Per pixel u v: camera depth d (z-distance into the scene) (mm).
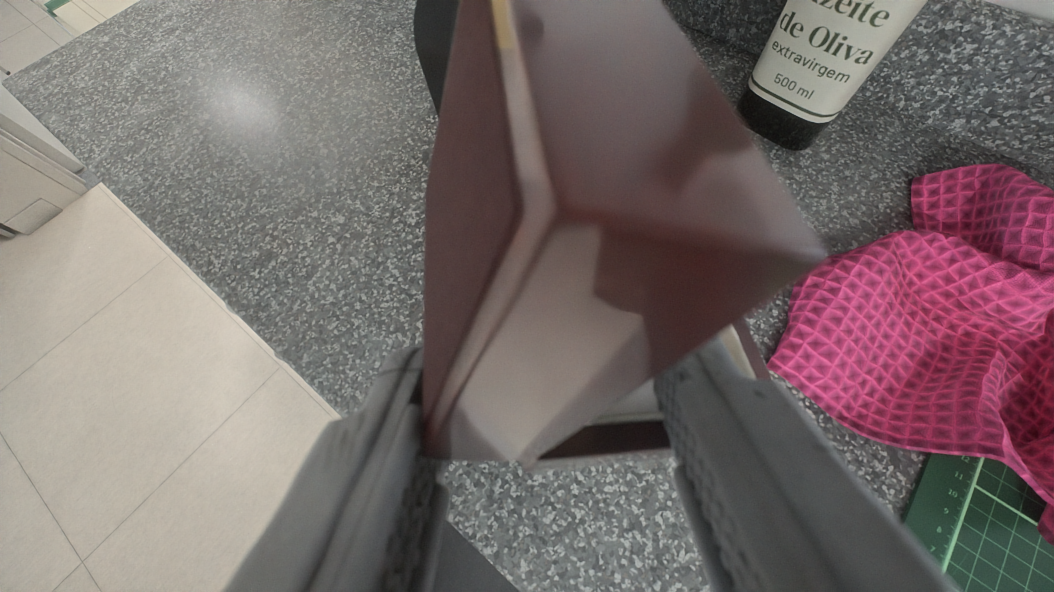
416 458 78
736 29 329
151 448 1110
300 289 268
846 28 219
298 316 260
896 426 207
